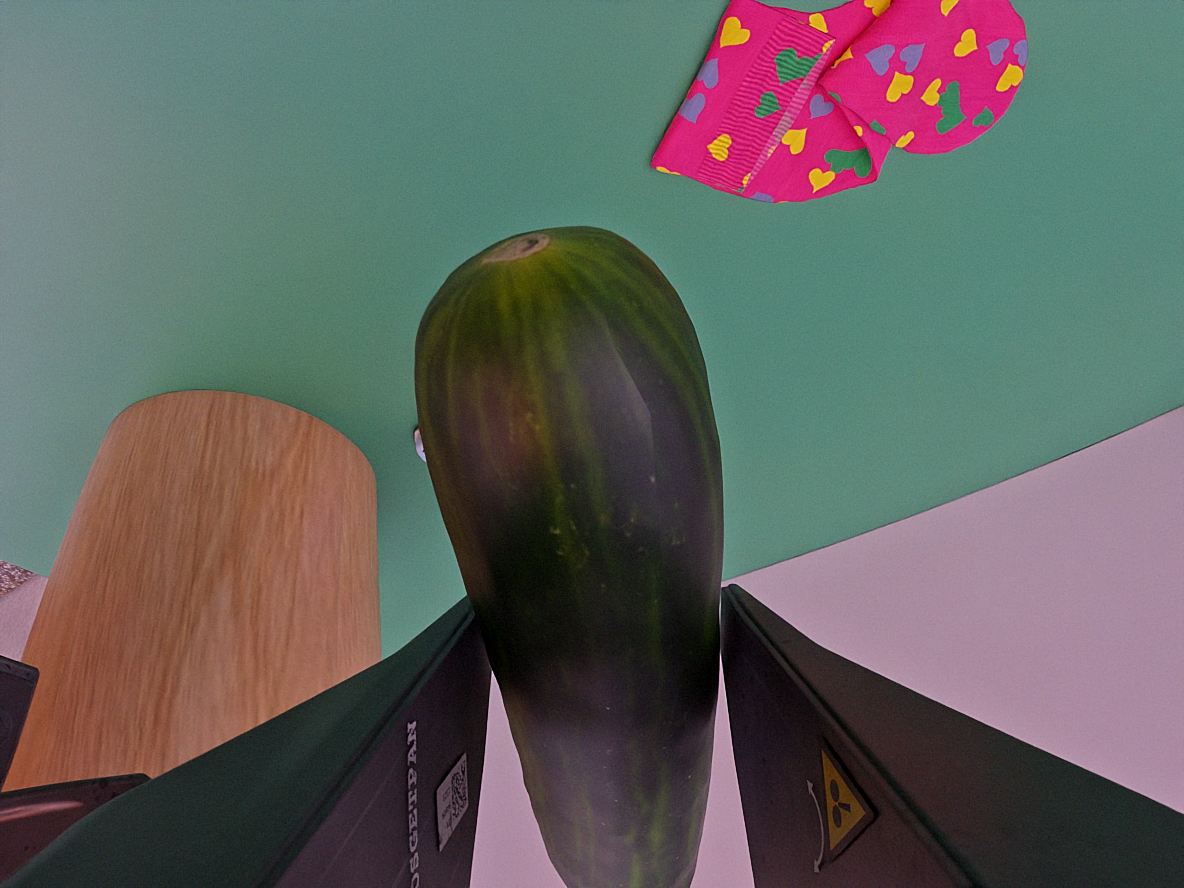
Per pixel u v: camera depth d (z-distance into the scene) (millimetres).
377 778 52
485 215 304
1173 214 350
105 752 225
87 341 315
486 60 239
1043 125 289
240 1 197
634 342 55
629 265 59
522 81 250
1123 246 373
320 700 60
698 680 79
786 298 382
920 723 53
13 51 187
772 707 72
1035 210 341
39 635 266
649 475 57
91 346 319
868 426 520
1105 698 513
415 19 219
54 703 235
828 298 386
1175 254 384
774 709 71
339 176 271
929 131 288
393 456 457
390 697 62
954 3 224
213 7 196
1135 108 280
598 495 57
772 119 274
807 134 286
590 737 82
